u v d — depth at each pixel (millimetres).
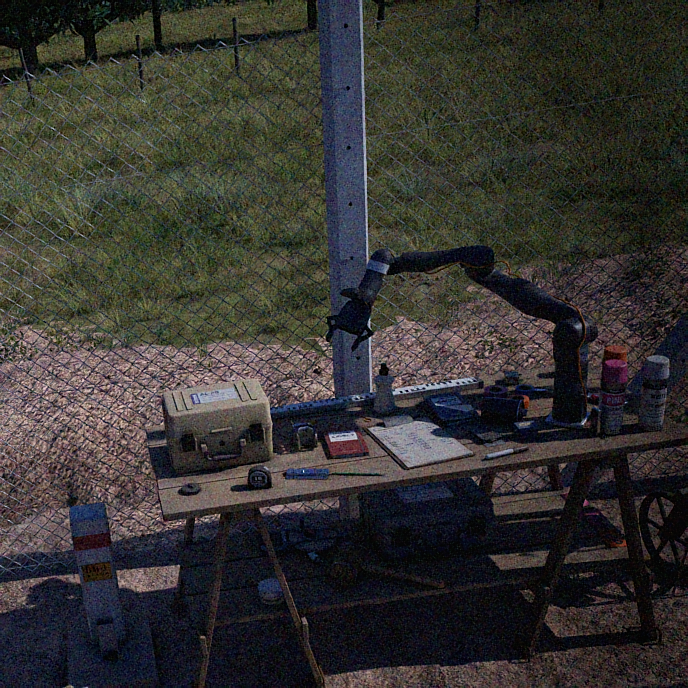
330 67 3040
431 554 3163
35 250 8596
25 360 6305
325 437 3033
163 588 3753
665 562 3390
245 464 2980
